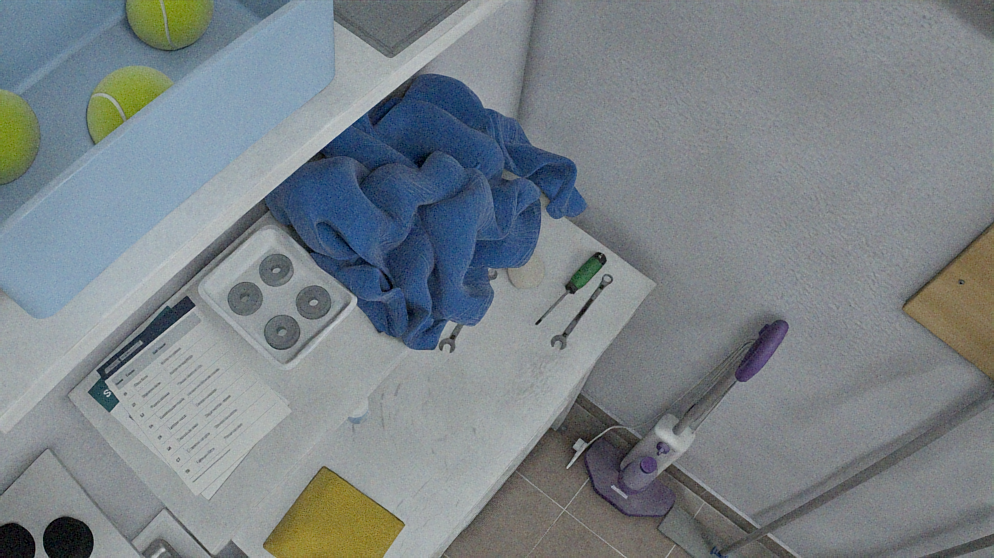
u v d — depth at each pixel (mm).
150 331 890
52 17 500
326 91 534
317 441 852
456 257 899
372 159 950
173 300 918
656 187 1400
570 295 1494
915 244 1074
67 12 509
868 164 1039
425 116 992
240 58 432
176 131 425
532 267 1438
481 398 1376
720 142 1213
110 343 867
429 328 925
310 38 477
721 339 1598
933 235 1039
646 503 2171
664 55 1163
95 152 375
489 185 943
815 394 1503
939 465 1374
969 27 794
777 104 1080
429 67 1114
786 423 1649
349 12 574
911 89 908
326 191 864
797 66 1010
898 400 1336
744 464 1913
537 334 1447
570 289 1472
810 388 1501
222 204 482
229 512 802
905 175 1006
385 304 922
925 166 972
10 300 434
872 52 913
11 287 383
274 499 1252
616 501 2167
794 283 1323
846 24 911
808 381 1489
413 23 573
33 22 488
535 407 1377
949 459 1341
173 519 1261
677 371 1814
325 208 861
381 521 1247
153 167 428
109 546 820
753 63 1058
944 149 932
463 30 593
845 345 1339
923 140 947
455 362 1405
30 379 412
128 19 501
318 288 929
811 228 1204
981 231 972
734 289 1452
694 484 2179
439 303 897
